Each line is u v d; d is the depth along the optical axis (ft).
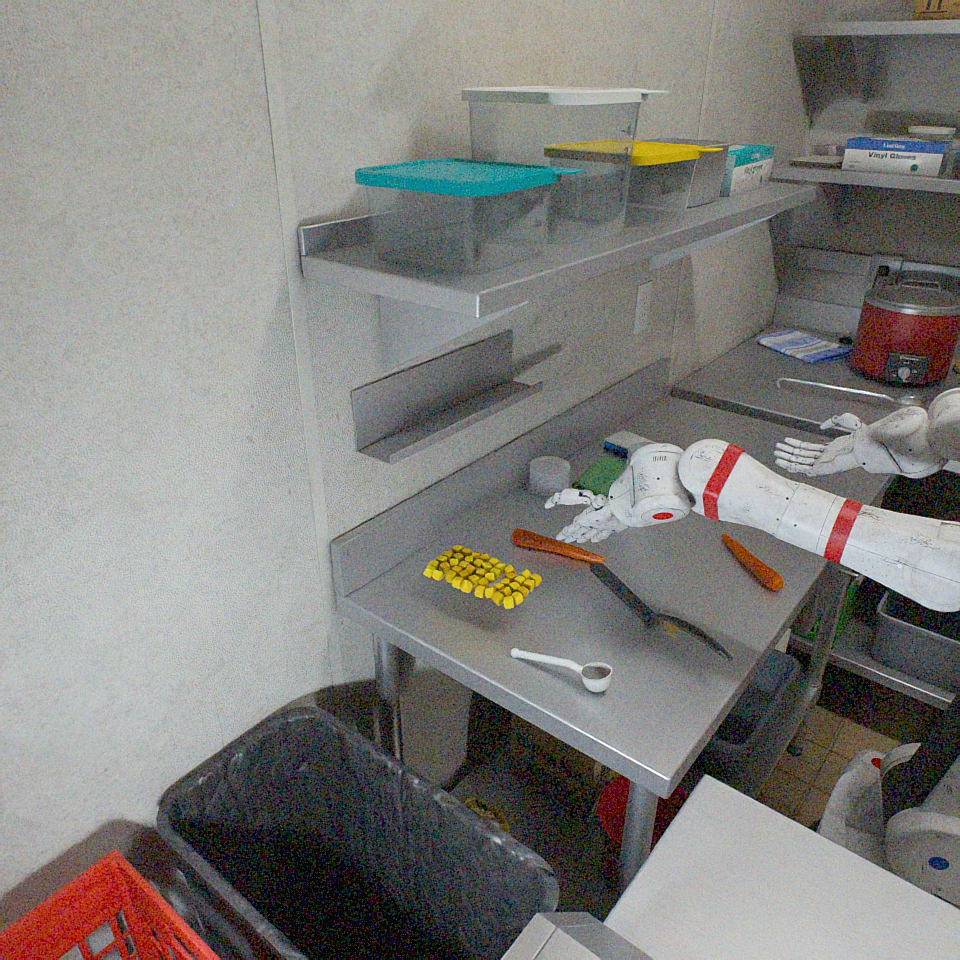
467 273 3.037
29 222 2.466
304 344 3.483
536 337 4.964
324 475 3.839
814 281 8.196
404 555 4.423
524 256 3.315
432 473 4.530
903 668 6.774
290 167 3.150
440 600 4.106
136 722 3.388
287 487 3.670
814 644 6.480
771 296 8.319
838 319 8.106
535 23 4.061
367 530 4.104
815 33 6.531
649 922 2.595
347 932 4.640
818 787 6.682
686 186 4.388
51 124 2.431
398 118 3.526
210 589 3.489
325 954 4.783
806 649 7.170
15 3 2.264
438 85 3.657
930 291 6.884
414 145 3.652
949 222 7.261
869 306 6.884
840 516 3.188
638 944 2.530
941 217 7.285
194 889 3.509
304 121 3.145
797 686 6.600
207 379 3.150
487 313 2.859
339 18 3.129
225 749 3.870
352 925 4.567
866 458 4.236
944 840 4.146
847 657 6.978
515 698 3.511
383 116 3.455
